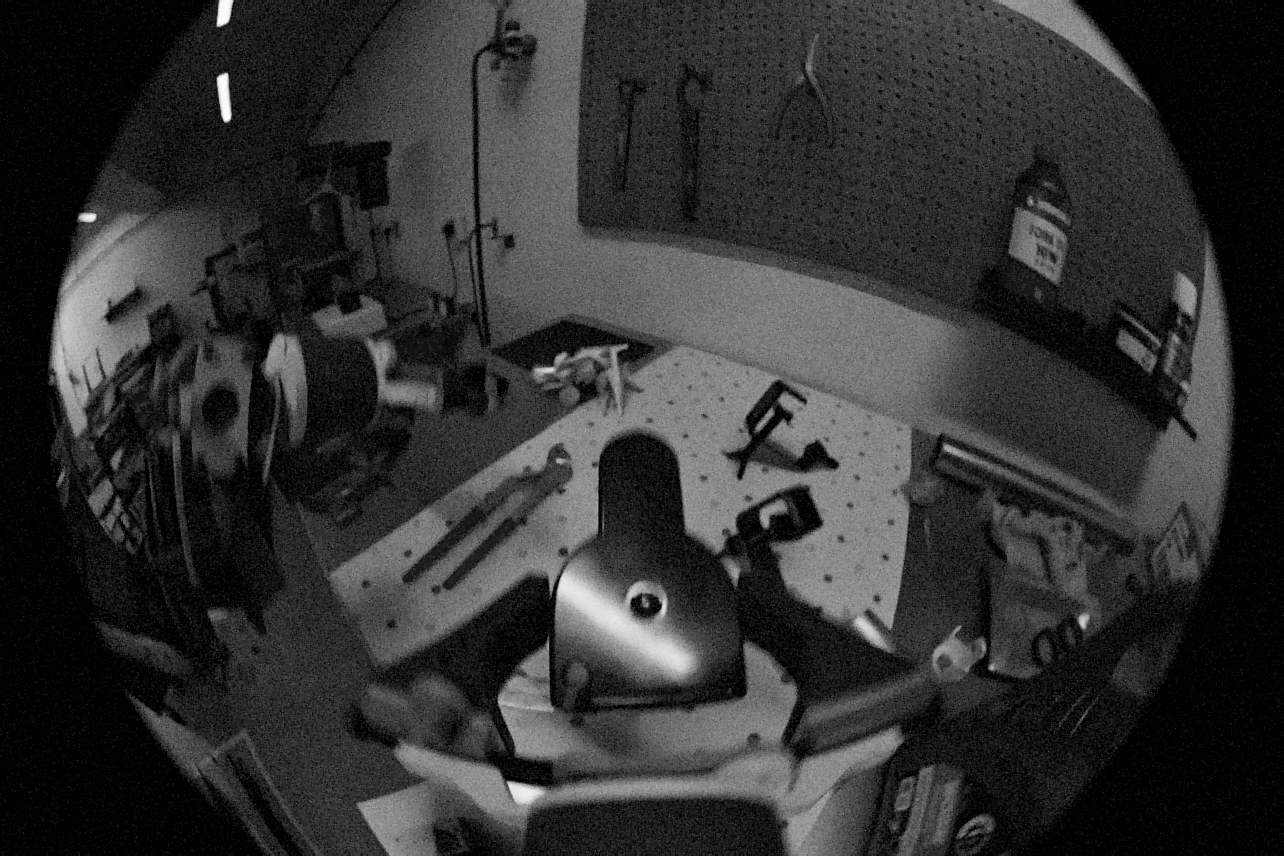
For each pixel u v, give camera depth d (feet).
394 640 0.725
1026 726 0.183
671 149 1.785
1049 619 0.599
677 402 1.804
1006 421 1.343
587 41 1.633
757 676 0.738
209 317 6.650
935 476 1.154
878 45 0.885
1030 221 0.734
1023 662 0.520
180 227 4.098
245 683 0.311
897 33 0.782
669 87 1.584
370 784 1.398
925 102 0.927
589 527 1.154
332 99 4.566
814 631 0.329
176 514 0.266
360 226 5.284
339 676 2.324
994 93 0.656
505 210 2.848
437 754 0.179
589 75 1.772
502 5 1.566
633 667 0.398
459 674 0.265
